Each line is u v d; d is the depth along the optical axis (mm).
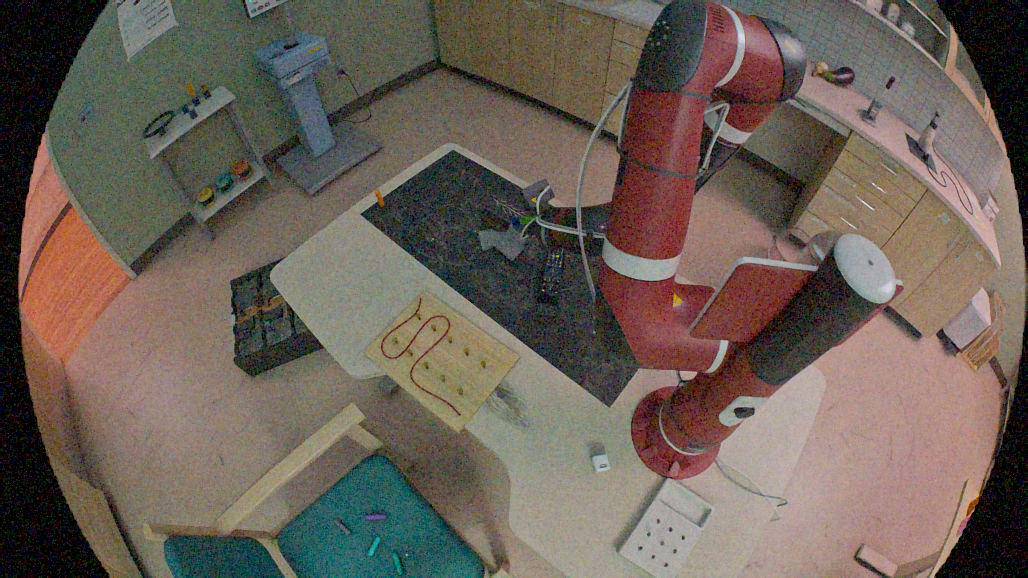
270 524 1316
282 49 1811
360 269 1050
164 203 1994
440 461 1516
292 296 1000
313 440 898
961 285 1323
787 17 1721
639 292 511
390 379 1662
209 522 1273
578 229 640
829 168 1688
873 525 1236
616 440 808
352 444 1539
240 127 1955
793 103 1621
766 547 1276
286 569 1217
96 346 1695
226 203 2137
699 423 629
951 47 792
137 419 1486
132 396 1553
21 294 1757
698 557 662
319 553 914
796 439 788
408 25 2769
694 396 637
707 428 617
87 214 1480
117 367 1636
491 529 1372
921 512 1192
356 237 1114
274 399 1628
